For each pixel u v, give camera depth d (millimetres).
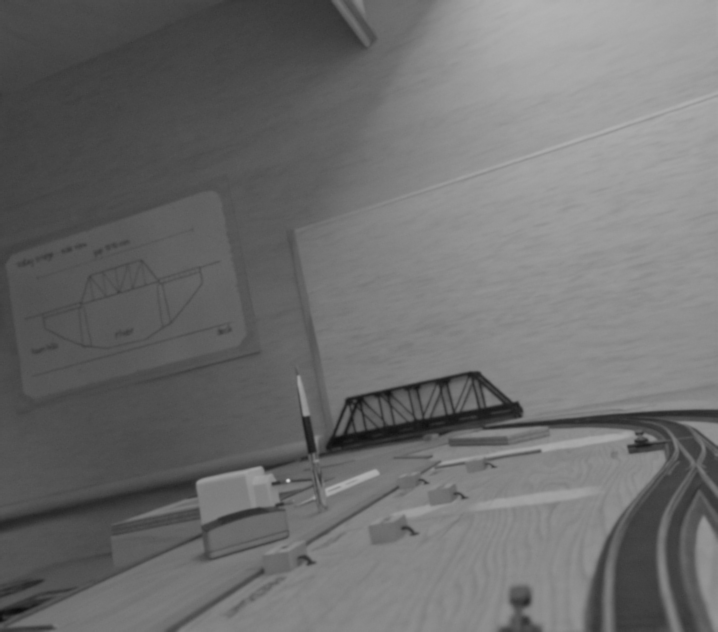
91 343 1925
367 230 1655
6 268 2047
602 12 1499
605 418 934
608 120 1478
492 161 1560
